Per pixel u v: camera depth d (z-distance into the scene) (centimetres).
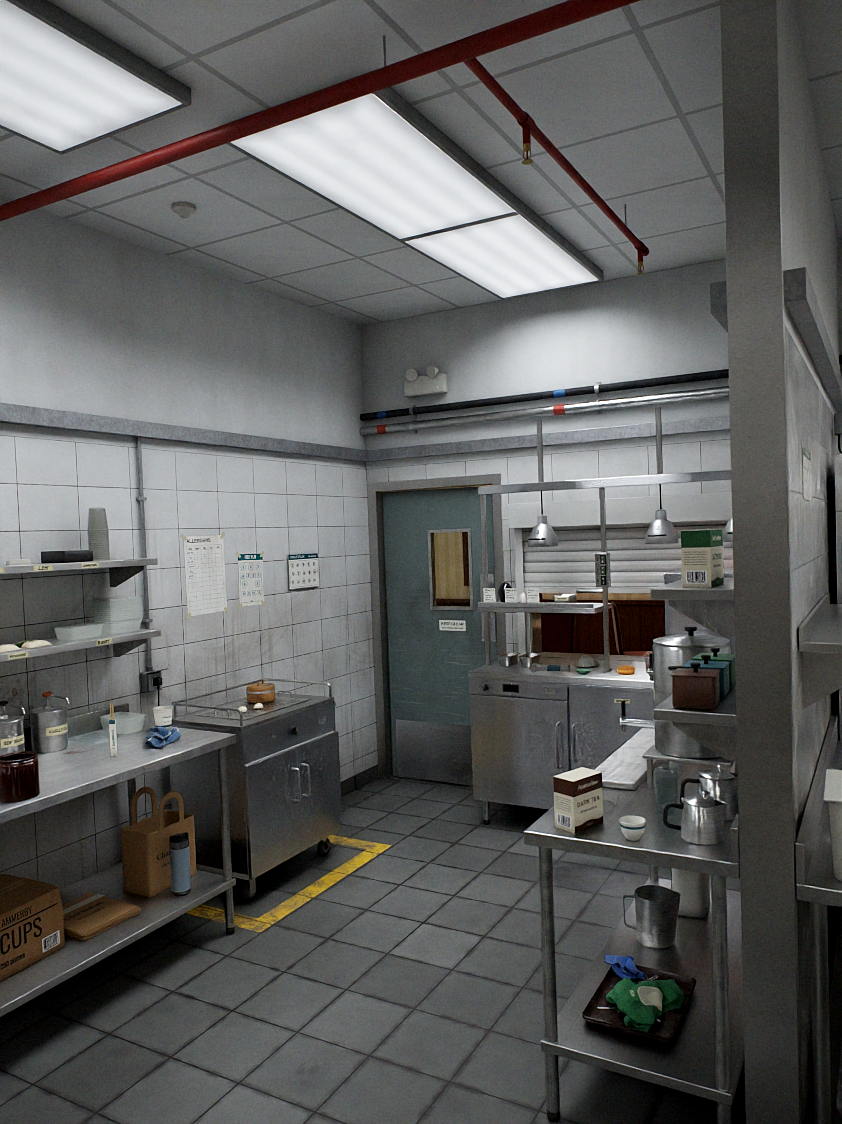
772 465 197.5
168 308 425.8
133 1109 253.6
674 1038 240.2
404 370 566.5
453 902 388.1
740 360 199.9
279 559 500.5
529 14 221.8
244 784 387.1
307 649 523.3
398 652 586.0
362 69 262.4
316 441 534.6
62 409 370.2
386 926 366.6
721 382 467.4
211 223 384.7
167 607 422.3
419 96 279.8
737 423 200.9
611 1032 244.2
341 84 250.4
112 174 299.9
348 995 312.5
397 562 582.8
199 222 383.0
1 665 343.0
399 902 390.1
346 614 561.4
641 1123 239.9
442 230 389.3
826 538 323.4
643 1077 226.8
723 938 215.7
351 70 262.8
